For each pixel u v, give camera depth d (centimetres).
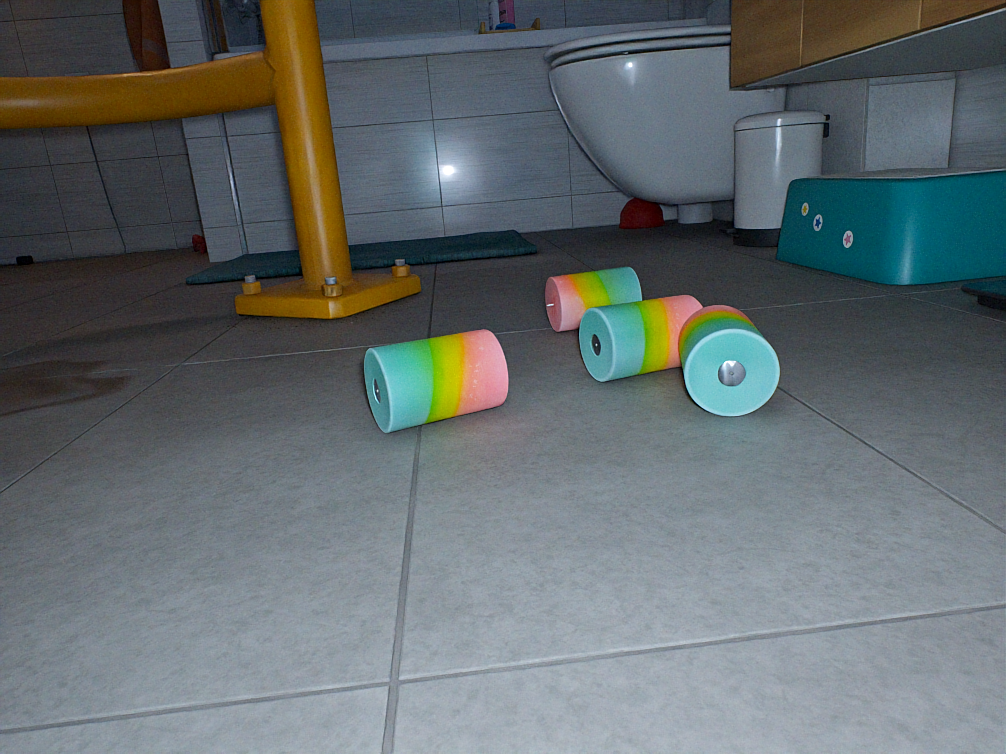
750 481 42.0
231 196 201.7
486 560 35.9
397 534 39.3
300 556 37.8
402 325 95.2
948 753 22.5
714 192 165.2
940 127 133.4
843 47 89.7
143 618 33.4
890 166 134.6
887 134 132.9
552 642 29.3
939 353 63.5
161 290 152.9
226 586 35.5
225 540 40.2
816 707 24.7
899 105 131.6
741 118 141.5
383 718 25.9
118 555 39.5
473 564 35.6
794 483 41.3
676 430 50.8
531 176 212.1
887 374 59.0
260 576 36.2
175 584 36.1
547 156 210.9
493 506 41.6
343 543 38.8
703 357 51.5
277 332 97.5
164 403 68.2
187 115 118.4
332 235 110.8
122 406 68.4
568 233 203.8
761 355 50.7
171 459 53.4
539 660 28.3
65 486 49.9
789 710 24.7
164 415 64.4
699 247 149.2
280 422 59.8
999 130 122.4
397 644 30.1
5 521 45.1
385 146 206.3
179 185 269.6
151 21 192.6
